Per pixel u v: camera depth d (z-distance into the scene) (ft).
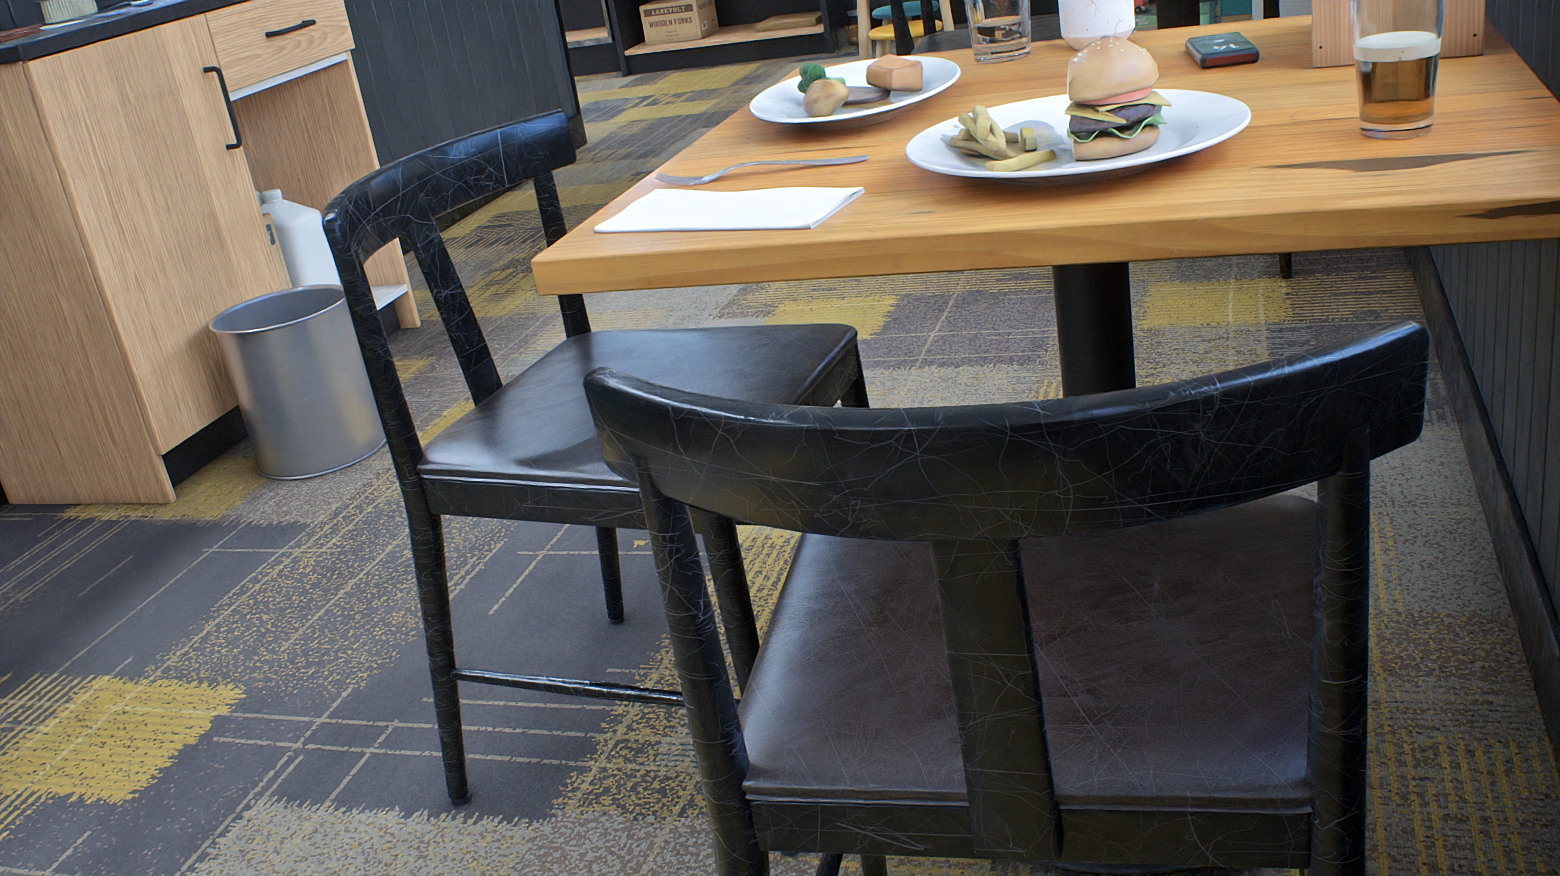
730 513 2.725
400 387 5.063
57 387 9.120
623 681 6.446
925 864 5.031
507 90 16.517
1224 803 2.870
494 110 16.230
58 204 8.487
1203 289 9.923
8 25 9.847
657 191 4.231
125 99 8.837
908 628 3.572
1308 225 3.222
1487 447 6.423
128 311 8.844
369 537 8.296
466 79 15.664
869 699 3.316
